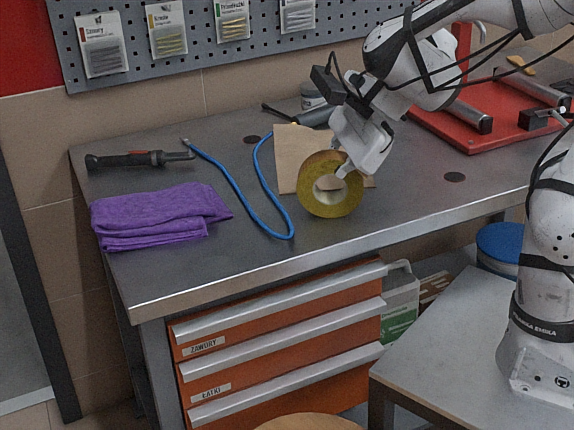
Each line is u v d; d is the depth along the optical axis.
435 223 1.342
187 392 1.316
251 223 1.336
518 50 2.120
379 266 1.345
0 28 1.490
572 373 1.069
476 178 1.443
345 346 1.447
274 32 1.752
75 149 1.667
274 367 1.386
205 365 1.268
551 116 1.552
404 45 1.058
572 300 1.037
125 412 2.107
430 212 1.337
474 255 2.365
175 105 1.748
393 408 1.235
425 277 2.273
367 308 1.384
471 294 1.344
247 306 1.260
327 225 1.316
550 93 1.665
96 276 1.888
